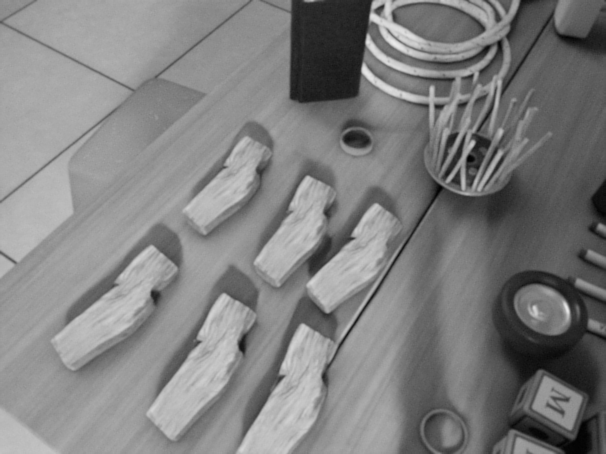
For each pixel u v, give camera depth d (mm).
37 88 1369
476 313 422
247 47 1487
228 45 1489
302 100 549
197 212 452
